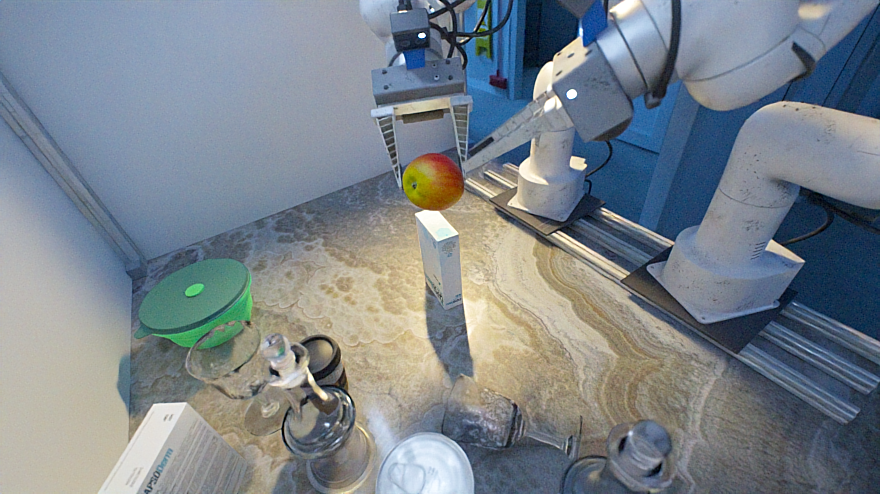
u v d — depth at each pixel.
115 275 0.705
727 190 0.472
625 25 0.277
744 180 0.449
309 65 0.807
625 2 0.286
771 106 0.423
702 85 0.292
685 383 0.493
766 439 0.432
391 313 0.636
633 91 0.302
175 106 0.714
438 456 0.347
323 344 0.463
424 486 0.329
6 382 0.358
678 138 1.156
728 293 0.512
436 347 0.573
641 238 0.716
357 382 0.538
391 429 0.481
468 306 0.632
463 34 0.512
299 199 0.946
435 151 1.108
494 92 4.300
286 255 0.790
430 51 0.473
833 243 1.923
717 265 0.514
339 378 0.465
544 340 0.565
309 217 0.900
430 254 0.594
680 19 0.254
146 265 0.798
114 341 0.587
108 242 0.738
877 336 1.493
